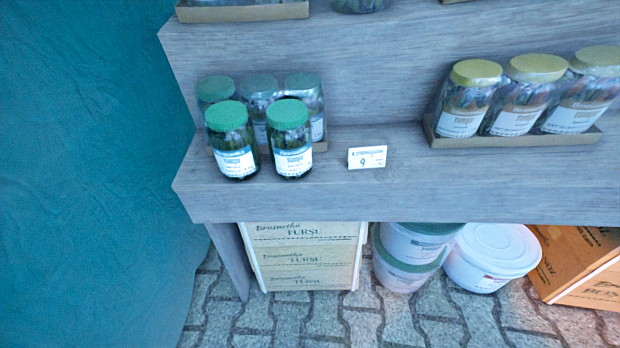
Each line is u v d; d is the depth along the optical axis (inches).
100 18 29.87
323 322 46.03
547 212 28.31
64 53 26.02
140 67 36.20
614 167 25.75
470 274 45.30
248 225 35.87
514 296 47.78
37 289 24.40
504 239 43.88
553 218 28.88
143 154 35.19
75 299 27.19
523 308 46.66
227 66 27.82
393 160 27.83
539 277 47.43
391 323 45.54
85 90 28.08
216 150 24.41
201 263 54.16
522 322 45.42
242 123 23.24
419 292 48.43
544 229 46.15
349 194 27.62
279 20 27.02
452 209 28.62
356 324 45.61
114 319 31.29
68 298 26.63
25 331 23.95
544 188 26.09
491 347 43.40
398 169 26.97
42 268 24.26
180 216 43.35
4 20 22.36
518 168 26.22
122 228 31.70
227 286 50.83
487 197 27.18
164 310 39.83
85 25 28.01
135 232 34.06
